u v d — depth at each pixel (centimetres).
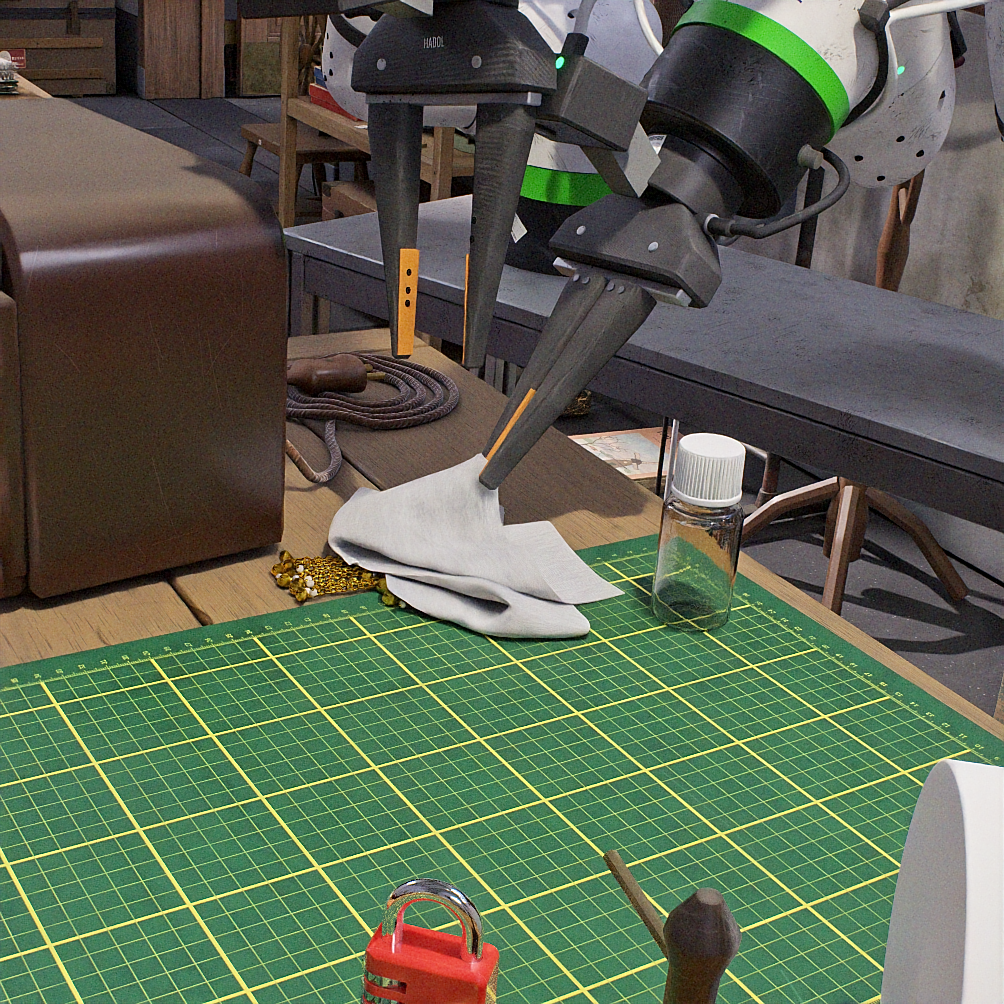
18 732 65.3
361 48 79.4
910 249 273.9
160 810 61.1
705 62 81.0
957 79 259.0
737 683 73.5
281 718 67.8
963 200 261.7
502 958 54.7
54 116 88.4
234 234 75.0
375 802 62.7
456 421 102.8
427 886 46.7
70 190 72.8
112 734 65.7
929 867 45.3
